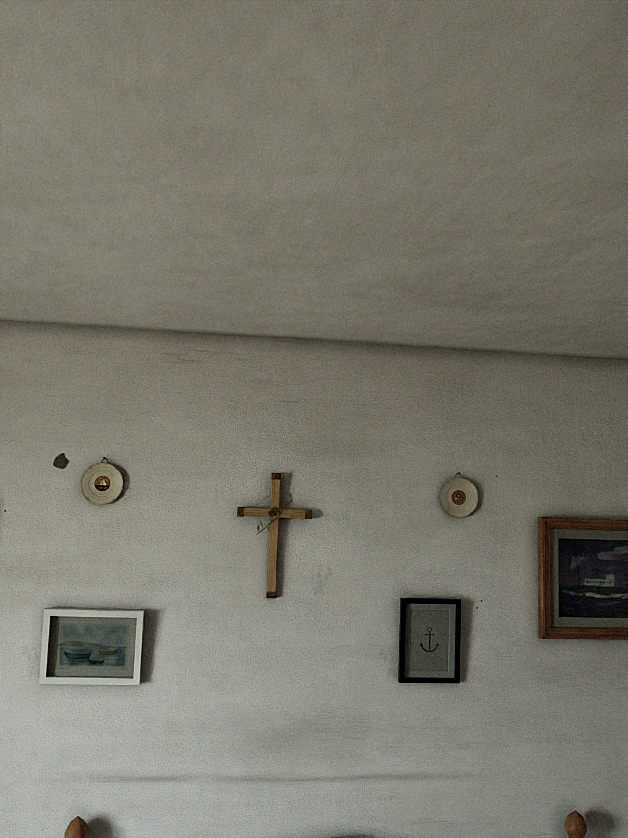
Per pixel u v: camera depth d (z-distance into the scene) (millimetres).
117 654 1992
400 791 2030
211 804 1966
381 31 862
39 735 1944
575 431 2268
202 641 2034
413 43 881
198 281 1738
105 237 1494
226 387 2160
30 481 2050
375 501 2157
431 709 2077
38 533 2029
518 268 1591
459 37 868
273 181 1237
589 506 2233
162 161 1182
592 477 2249
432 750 2058
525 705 2110
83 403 2103
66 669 1971
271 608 2071
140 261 1621
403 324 2030
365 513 2147
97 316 2045
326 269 1634
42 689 1964
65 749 1946
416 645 2091
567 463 2247
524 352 2284
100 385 2117
